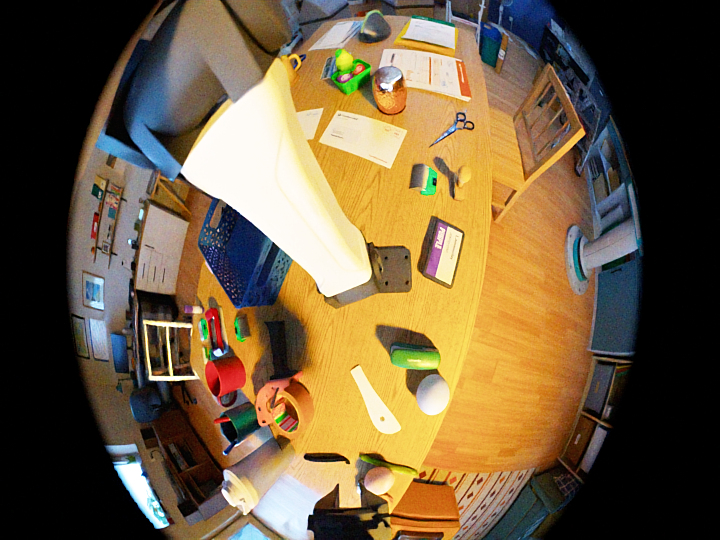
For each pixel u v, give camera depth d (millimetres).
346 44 530
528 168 922
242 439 306
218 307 467
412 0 646
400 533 432
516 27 848
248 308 442
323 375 370
